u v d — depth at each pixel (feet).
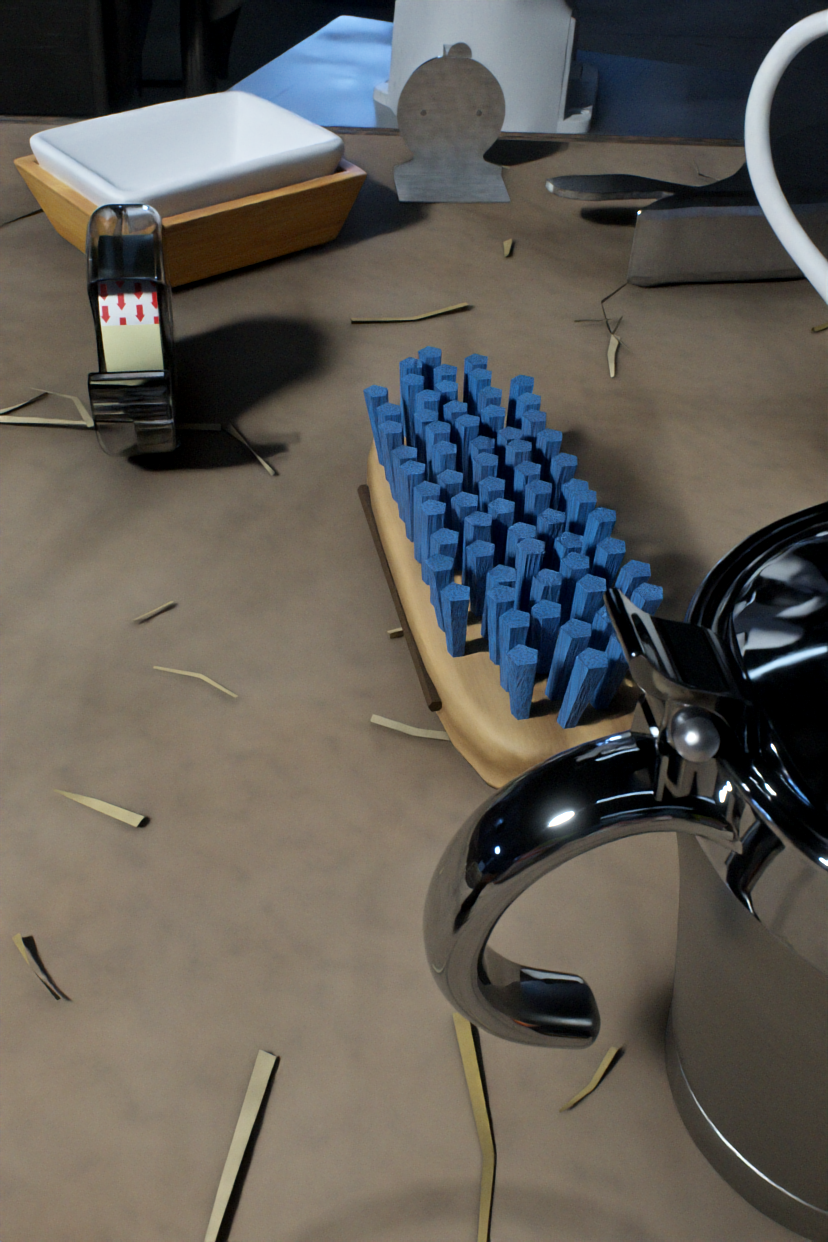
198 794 1.077
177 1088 0.873
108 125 1.846
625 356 1.688
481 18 3.098
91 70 6.529
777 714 0.613
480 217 2.019
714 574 0.703
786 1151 0.750
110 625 1.239
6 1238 0.793
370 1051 0.900
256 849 1.034
